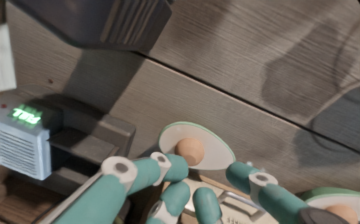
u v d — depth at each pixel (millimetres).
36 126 168
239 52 154
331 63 146
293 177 213
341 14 129
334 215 60
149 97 192
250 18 140
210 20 145
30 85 194
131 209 288
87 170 210
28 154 180
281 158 202
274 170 213
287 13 134
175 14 148
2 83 257
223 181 238
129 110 206
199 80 183
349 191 183
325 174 202
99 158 172
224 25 145
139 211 315
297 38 141
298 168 205
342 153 185
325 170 200
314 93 160
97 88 198
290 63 151
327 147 185
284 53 148
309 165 200
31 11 56
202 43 155
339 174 199
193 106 188
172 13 148
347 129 172
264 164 211
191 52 161
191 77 178
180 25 151
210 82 172
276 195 76
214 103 182
